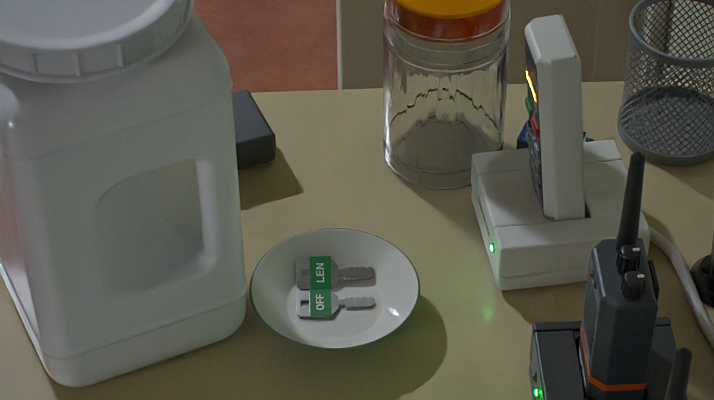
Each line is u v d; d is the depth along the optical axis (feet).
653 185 4.017
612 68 6.392
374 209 3.965
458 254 3.858
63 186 3.148
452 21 3.666
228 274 3.488
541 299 3.755
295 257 3.775
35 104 3.036
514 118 4.194
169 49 3.132
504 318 3.716
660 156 4.050
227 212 3.377
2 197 3.290
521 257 3.683
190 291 3.471
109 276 3.357
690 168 4.060
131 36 3.045
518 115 4.202
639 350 3.236
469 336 3.679
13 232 3.298
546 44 3.472
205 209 3.364
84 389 3.576
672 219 3.934
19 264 3.365
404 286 3.702
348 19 6.559
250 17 8.492
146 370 3.614
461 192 4.005
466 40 3.706
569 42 3.471
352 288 3.748
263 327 3.702
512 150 3.887
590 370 3.312
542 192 3.704
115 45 3.035
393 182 4.031
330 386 3.580
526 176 3.824
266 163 4.082
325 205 3.976
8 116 3.036
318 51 8.292
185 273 3.454
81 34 3.058
